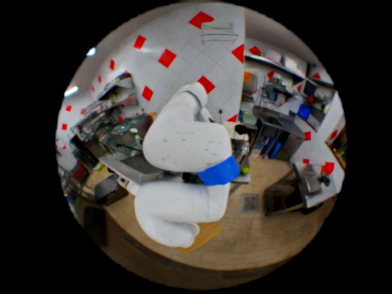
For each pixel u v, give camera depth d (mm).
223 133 120
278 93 1138
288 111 1345
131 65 645
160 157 105
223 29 309
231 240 692
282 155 1502
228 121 1028
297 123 1278
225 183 114
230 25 253
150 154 105
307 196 329
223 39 402
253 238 640
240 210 1032
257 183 1331
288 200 819
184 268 316
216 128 121
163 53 572
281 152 1462
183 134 108
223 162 112
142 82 865
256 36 482
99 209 560
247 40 655
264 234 634
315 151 716
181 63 670
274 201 911
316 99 615
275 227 654
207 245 667
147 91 970
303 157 1045
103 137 1124
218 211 114
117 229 494
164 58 622
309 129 888
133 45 409
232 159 120
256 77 1018
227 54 523
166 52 564
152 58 611
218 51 518
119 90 958
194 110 218
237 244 625
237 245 612
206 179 131
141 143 482
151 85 899
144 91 972
